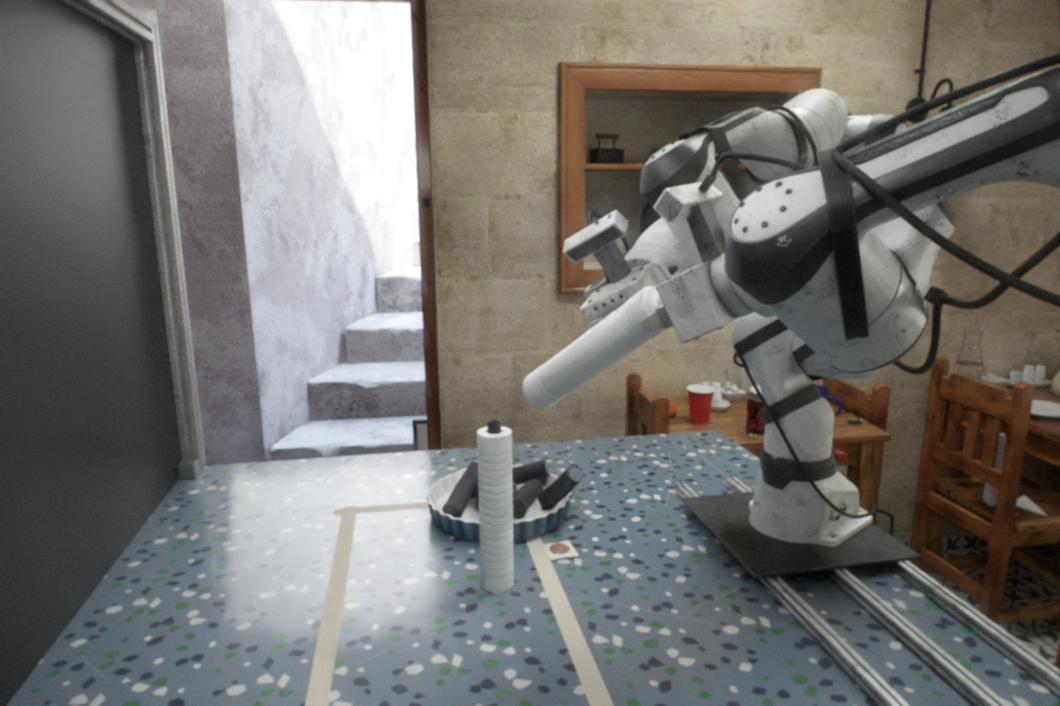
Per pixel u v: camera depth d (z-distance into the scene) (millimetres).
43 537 961
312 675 907
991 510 2385
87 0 1087
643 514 1361
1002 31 2543
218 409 3275
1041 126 415
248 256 3206
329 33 3807
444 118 2321
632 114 2625
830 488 1192
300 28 3514
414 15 2536
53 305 1022
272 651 956
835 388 2539
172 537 1279
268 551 1228
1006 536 2265
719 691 872
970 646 951
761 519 1229
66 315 1060
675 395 2658
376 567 1173
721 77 2406
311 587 1113
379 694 872
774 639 973
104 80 1238
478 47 2289
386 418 3818
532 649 958
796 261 491
